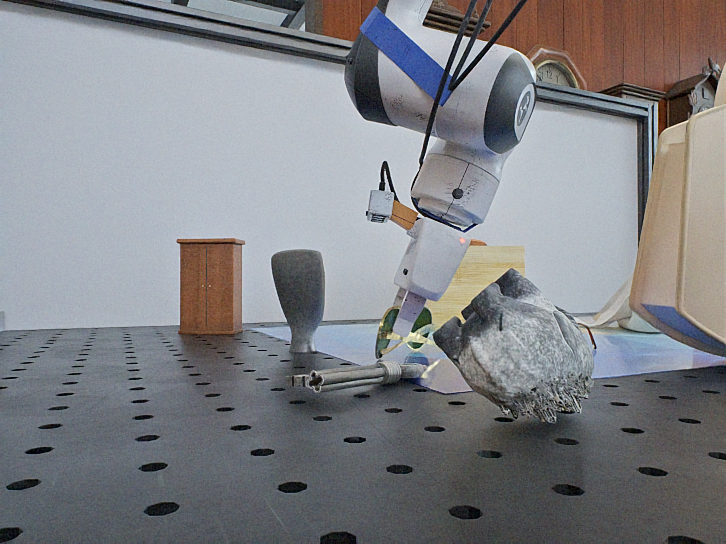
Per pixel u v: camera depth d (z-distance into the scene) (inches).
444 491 8.47
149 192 41.64
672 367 20.86
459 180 21.97
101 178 40.23
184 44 42.86
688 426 12.33
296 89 46.79
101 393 16.02
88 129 39.89
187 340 31.01
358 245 49.16
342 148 48.58
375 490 8.51
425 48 19.18
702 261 18.95
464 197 22.01
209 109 43.63
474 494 8.35
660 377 18.80
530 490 8.51
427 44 19.23
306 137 47.13
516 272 13.85
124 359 23.21
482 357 11.97
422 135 52.18
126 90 41.02
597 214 62.09
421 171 23.22
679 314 18.94
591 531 7.10
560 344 12.38
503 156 22.75
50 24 38.92
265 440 11.22
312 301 25.19
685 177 19.41
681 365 21.37
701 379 18.41
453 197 21.97
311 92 47.37
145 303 41.44
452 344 12.81
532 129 58.08
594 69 80.44
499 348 11.87
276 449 10.61
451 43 19.11
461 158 21.99
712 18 93.53
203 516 7.55
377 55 19.62
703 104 85.06
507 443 11.01
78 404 14.56
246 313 44.74
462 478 9.03
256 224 45.17
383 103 20.35
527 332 11.94
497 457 10.46
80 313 39.55
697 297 18.82
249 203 44.94
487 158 21.99
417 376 17.63
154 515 7.97
